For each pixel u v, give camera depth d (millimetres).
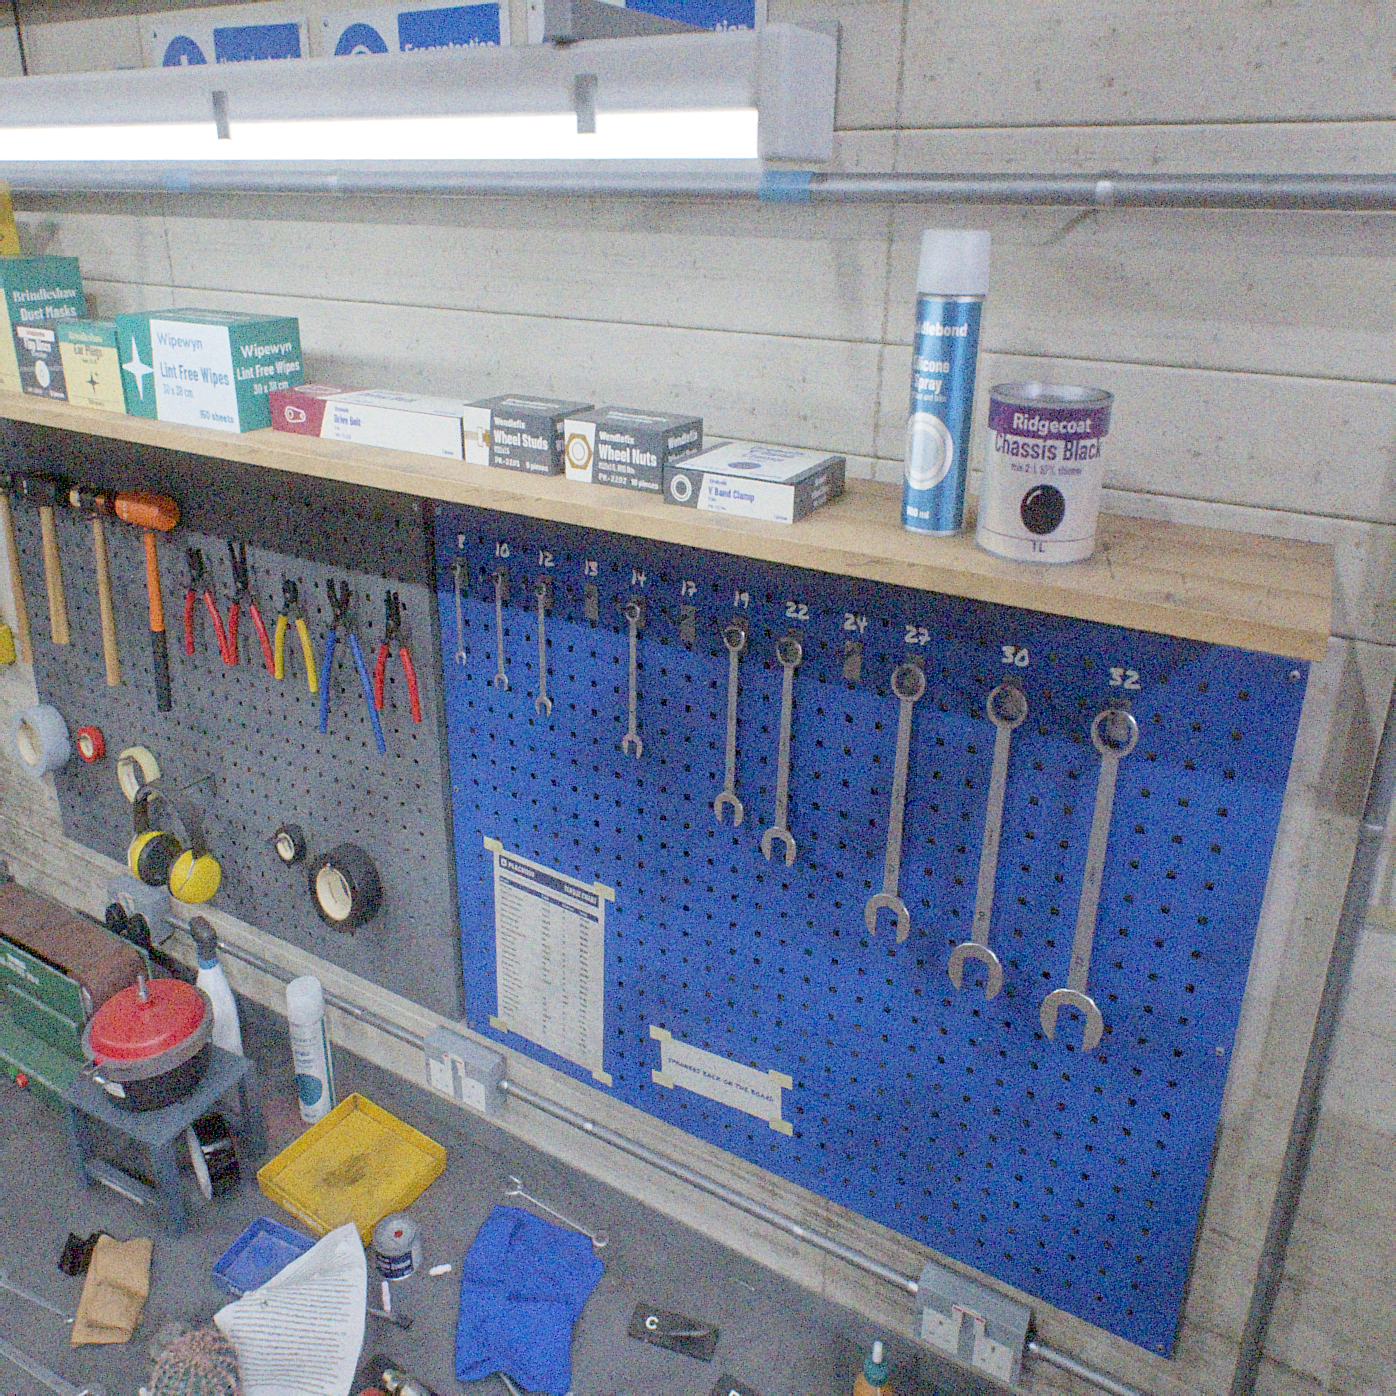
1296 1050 1189
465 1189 1879
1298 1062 1191
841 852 1389
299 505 1727
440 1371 1590
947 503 1038
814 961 1458
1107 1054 1278
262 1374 1523
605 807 1573
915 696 1253
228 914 2156
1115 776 1161
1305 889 1139
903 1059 1428
